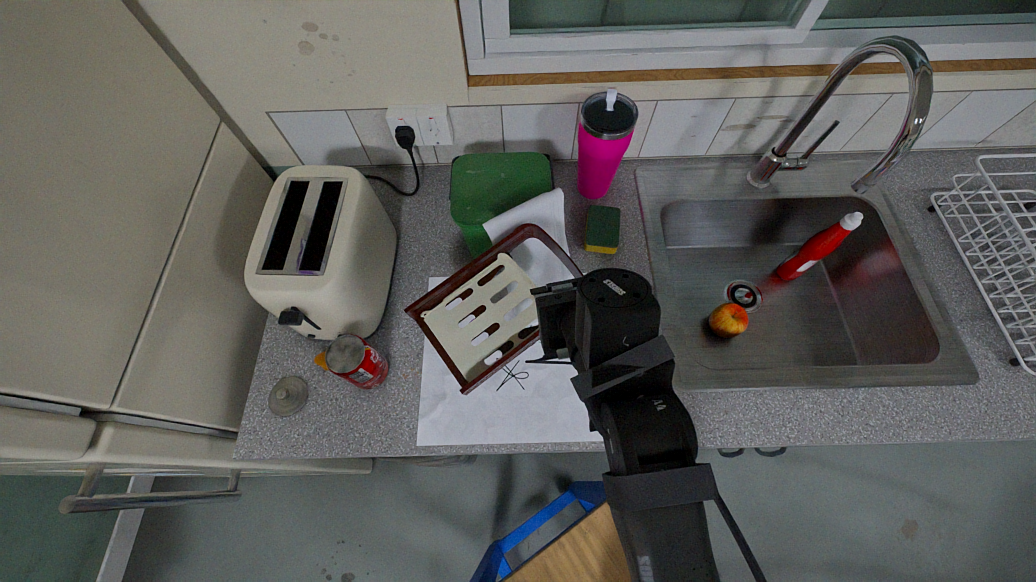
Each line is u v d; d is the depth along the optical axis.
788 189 0.882
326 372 0.733
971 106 0.815
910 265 0.800
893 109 0.818
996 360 0.722
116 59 0.564
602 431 0.321
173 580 1.373
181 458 0.653
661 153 0.914
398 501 1.461
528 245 0.640
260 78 0.724
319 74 0.720
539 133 0.853
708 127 0.849
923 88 0.521
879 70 0.761
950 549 1.372
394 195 0.896
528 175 0.708
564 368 0.728
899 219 0.843
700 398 0.703
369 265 0.690
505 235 0.607
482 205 0.683
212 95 0.754
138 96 0.595
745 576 1.351
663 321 0.759
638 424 0.297
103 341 0.536
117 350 0.554
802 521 1.414
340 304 0.628
